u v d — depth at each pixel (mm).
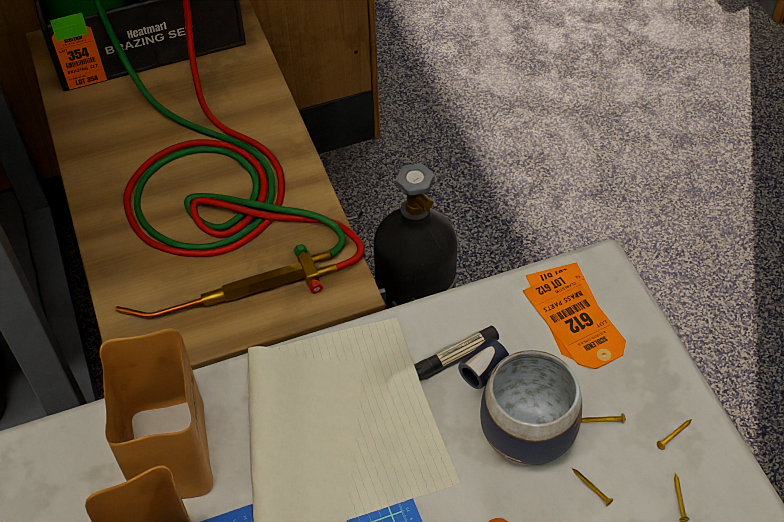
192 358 1431
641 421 1092
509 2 2603
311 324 1459
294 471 1060
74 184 1617
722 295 2082
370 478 1057
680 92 2410
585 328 1157
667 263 2130
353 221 2209
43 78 1755
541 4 2596
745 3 2584
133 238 1553
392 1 2614
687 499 1041
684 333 2032
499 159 2302
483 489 1051
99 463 1076
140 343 1018
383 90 2433
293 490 1046
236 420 1102
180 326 1461
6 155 1935
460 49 2508
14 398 1793
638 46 2502
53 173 2106
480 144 2329
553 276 1199
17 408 1781
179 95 1725
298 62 2112
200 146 1645
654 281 2105
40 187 2021
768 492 1044
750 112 2370
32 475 1070
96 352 2033
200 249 1531
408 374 1107
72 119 1698
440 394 1115
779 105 2380
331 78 2175
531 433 998
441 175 2279
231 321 1465
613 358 1134
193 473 1012
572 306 1174
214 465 1073
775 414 1926
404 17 2579
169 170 1630
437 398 1113
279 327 1457
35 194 2029
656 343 1147
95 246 1546
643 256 2141
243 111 1701
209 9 1712
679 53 2485
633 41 2513
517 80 2444
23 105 1959
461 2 2607
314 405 1109
